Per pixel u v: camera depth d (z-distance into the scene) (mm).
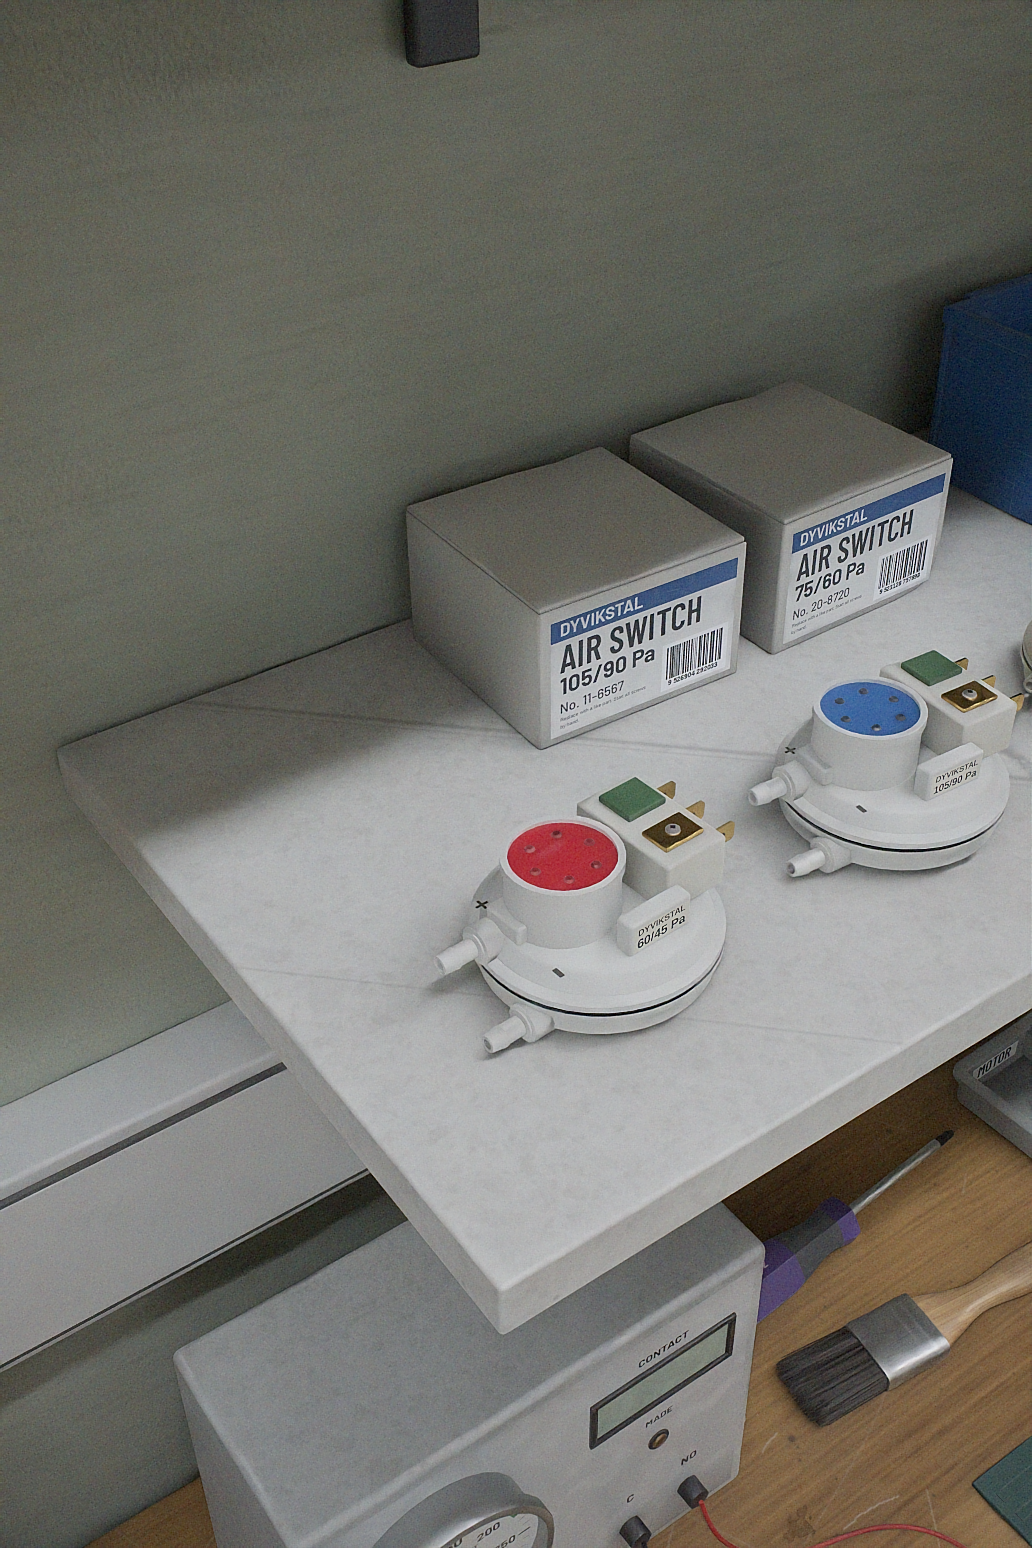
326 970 474
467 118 539
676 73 579
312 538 586
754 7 584
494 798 536
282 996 465
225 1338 670
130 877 614
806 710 574
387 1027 455
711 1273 693
